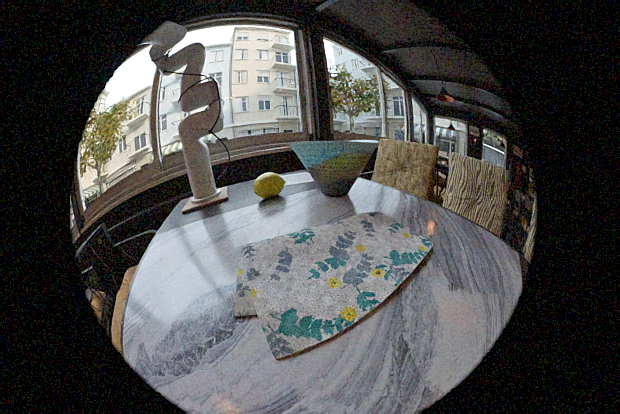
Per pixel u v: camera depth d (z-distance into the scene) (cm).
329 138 123.5
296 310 11.6
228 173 88.8
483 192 33.4
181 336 7.1
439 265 13.3
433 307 8.6
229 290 14.2
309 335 9.4
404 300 10.9
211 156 82.8
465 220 20.3
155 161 58.8
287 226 26.8
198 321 9.6
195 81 24.5
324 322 10.4
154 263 16.1
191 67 19.7
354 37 83.4
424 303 9.6
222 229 27.1
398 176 86.0
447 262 13.1
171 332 6.9
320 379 5.6
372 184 47.0
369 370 5.5
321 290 13.4
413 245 17.1
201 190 40.8
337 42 85.9
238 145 94.6
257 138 100.1
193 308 10.9
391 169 90.4
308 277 15.2
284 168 110.9
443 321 6.5
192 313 10.3
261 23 46.2
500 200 21.8
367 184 47.1
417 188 74.8
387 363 5.5
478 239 13.7
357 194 39.0
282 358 7.6
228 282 15.3
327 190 36.7
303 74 95.4
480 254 10.7
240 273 16.2
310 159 31.2
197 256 19.4
